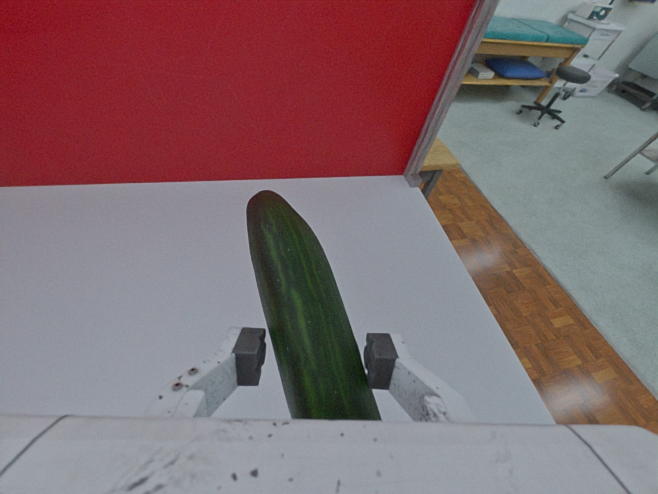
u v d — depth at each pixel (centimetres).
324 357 9.8
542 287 163.2
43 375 37.3
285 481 5.2
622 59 394.0
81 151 53.8
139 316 43.7
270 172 66.6
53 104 46.3
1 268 46.0
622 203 228.8
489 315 51.3
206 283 48.6
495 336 48.8
